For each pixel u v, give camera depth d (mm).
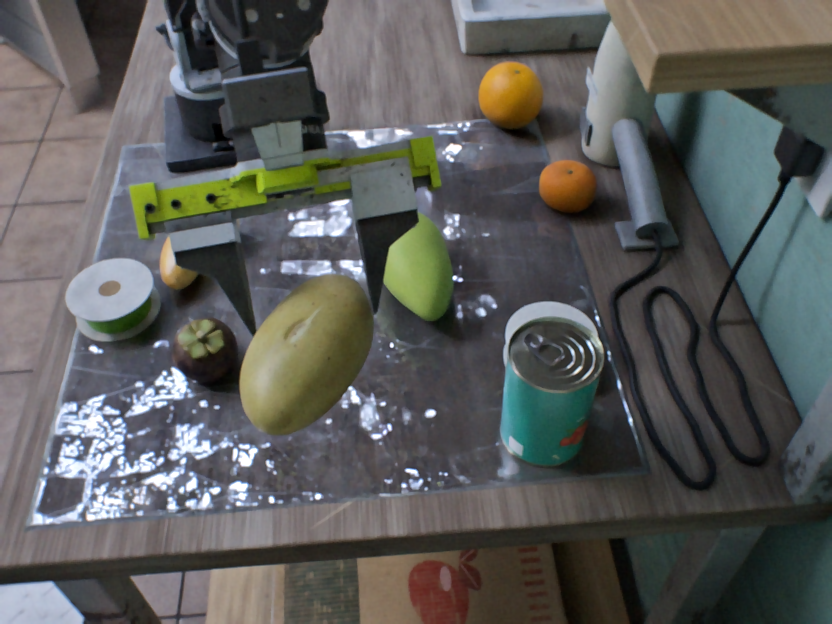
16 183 2289
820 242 658
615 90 867
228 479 677
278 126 434
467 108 1029
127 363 763
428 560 1242
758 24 339
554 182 864
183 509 659
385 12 1200
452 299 808
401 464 682
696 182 909
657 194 841
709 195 875
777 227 728
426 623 1177
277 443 699
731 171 816
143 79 1094
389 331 782
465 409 718
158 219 480
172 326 793
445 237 869
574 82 1063
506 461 682
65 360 767
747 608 851
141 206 477
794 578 742
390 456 688
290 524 648
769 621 801
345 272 837
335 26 1176
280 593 1212
